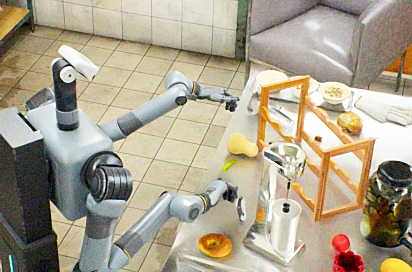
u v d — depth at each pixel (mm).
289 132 3126
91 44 5272
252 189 2841
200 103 4755
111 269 2386
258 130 2960
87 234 2294
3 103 4692
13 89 4813
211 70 5058
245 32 5045
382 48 4370
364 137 3023
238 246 2608
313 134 3120
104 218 2256
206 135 4499
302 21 4556
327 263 2560
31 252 2392
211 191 2585
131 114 2797
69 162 2256
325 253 2596
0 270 3630
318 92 3361
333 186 2869
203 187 2842
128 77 4962
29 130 2246
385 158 3011
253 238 2582
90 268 2323
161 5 5118
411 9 4511
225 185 2607
